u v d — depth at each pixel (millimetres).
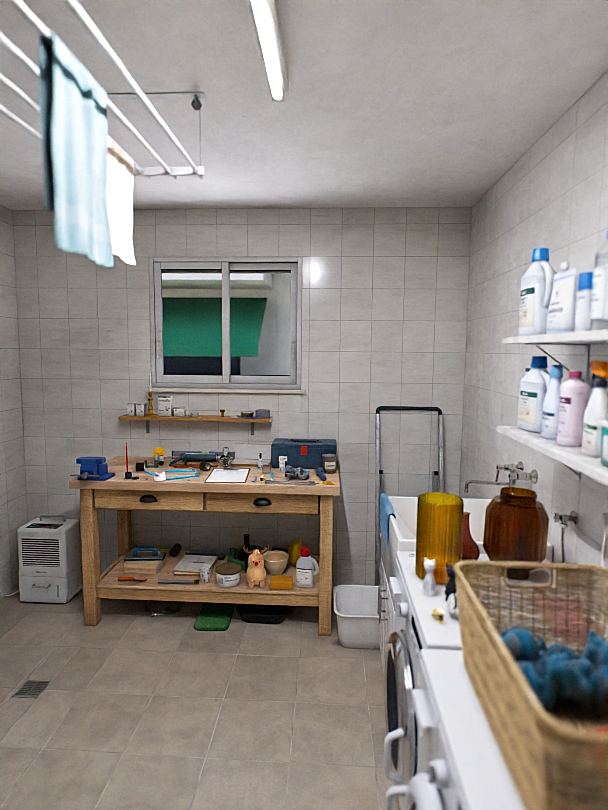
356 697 2296
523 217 2230
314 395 3229
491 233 2672
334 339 3184
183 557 3147
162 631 2816
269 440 3277
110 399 3311
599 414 1257
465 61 1522
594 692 999
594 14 1305
